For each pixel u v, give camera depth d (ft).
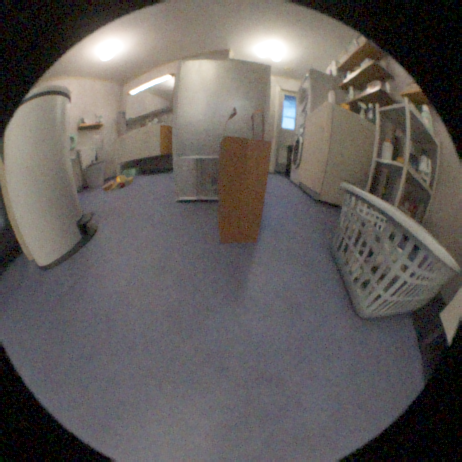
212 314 0.803
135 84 4.079
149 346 0.568
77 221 1.169
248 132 1.803
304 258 1.293
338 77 1.521
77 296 0.675
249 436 0.178
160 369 0.471
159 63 3.040
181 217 1.924
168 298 0.869
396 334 0.380
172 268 1.110
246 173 1.106
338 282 1.005
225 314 0.808
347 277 0.936
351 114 1.565
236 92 1.372
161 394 0.350
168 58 2.775
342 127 1.910
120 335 0.570
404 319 0.437
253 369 0.517
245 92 1.372
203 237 1.523
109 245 1.288
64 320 0.457
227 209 1.247
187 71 1.042
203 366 0.525
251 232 1.415
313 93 2.520
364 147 1.926
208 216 1.979
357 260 1.058
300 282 1.033
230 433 0.200
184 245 1.385
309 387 0.372
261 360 0.558
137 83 4.048
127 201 2.614
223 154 1.020
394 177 1.550
